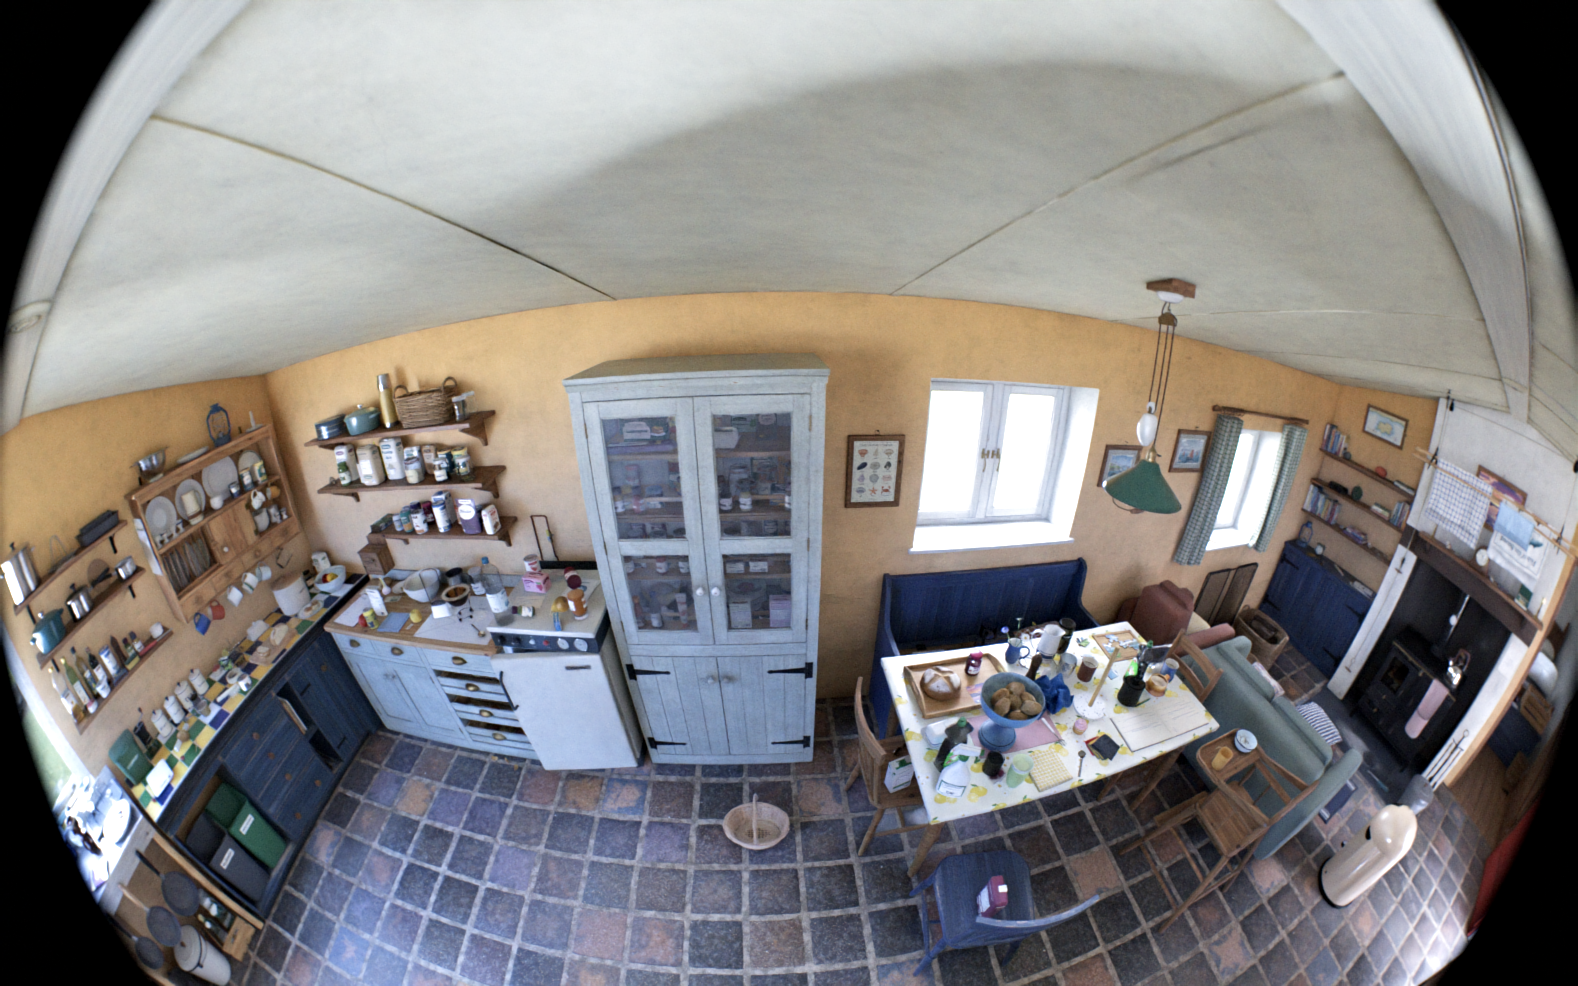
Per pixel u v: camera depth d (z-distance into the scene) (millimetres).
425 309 1339
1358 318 685
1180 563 2524
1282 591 2726
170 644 828
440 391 1685
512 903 1357
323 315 992
